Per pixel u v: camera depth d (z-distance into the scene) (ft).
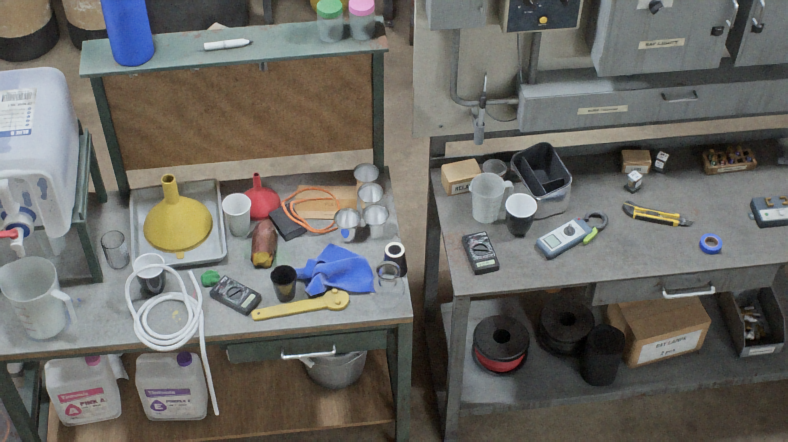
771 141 10.974
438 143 10.644
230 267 10.226
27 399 10.863
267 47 9.348
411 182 14.439
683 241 10.148
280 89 10.022
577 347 11.754
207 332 9.760
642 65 9.416
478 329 11.696
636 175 10.443
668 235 10.195
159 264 9.768
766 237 10.173
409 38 16.169
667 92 9.892
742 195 10.510
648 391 11.631
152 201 10.739
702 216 10.342
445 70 9.866
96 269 9.959
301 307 9.876
